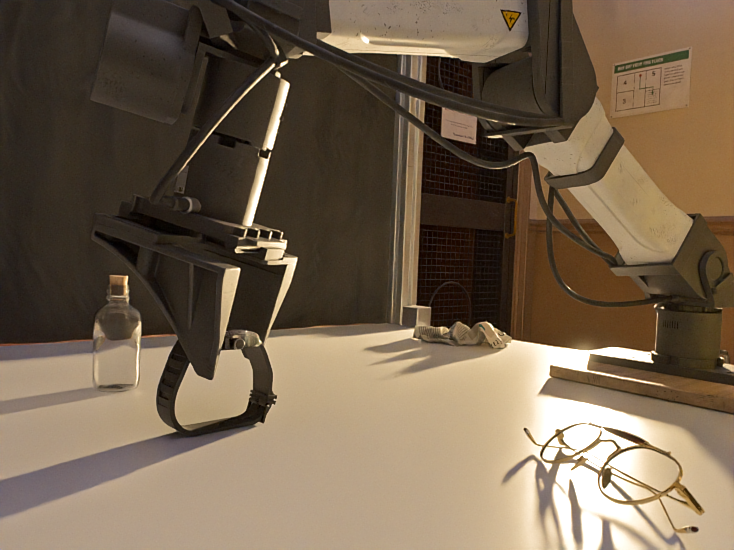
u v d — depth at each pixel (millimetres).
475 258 2901
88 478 336
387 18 449
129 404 494
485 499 328
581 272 2687
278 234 457
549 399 570
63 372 605
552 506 322
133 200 404
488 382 637
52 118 767
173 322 401
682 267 602
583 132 534
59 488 320
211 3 379
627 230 598
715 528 303
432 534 284
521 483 353
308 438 423
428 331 927
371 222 1128
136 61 369
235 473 352
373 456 390
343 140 1077
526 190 2773
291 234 1012
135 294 855
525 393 591
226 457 378
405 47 476
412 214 1132
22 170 756
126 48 365
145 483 332
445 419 486
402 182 1117
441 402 542
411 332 1025
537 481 357
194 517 292
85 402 495
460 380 642
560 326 2766
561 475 369
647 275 655
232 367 664
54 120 769
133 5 376
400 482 348
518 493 338
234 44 408
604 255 638
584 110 516
